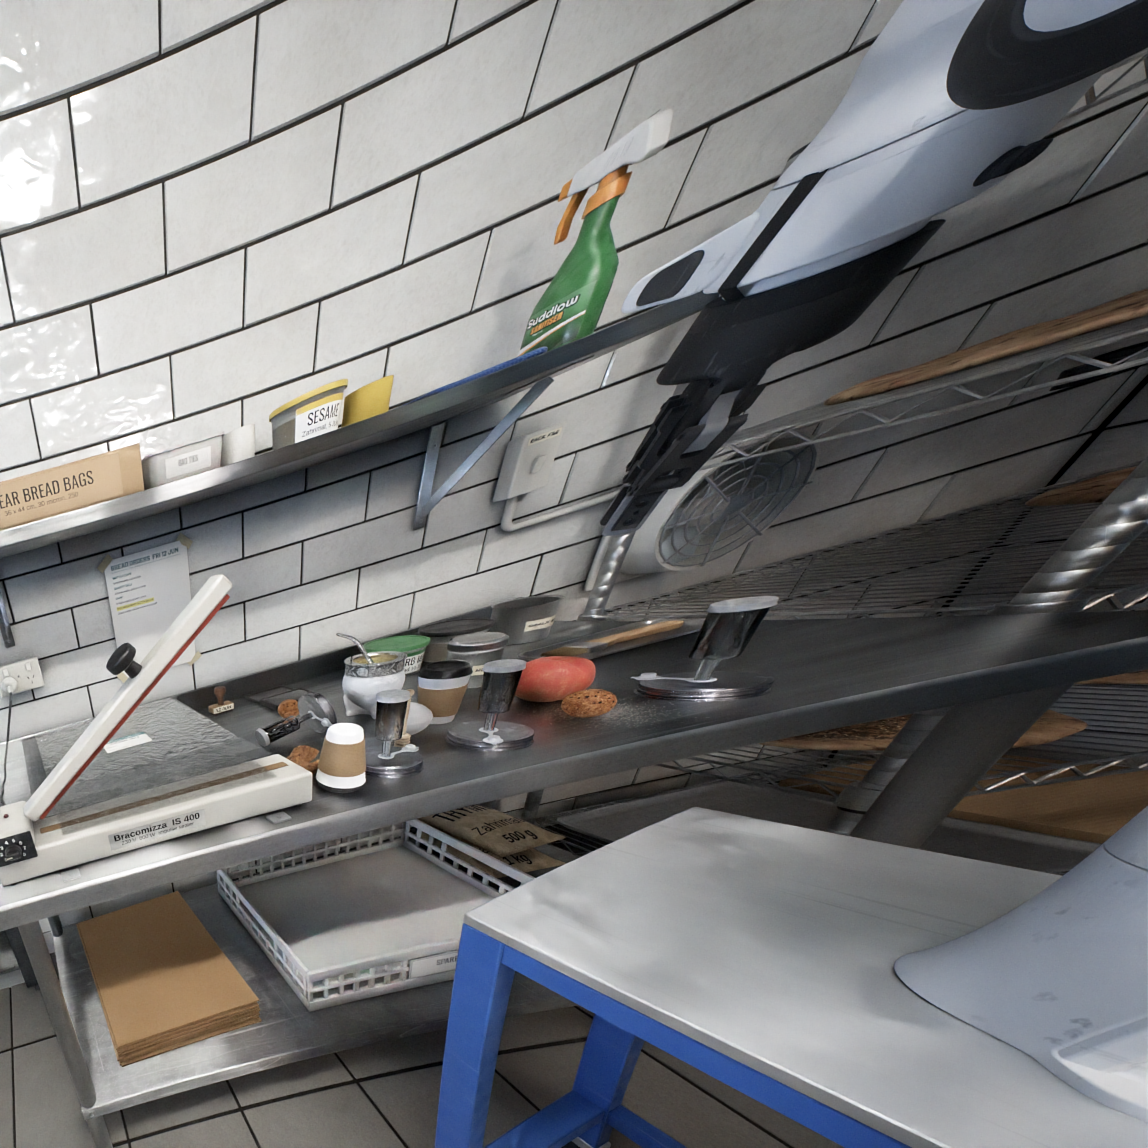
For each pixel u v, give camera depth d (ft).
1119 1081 1.239
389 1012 3.078
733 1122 3.191
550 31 2.704
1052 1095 1.246
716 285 1.424
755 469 3.624
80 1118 3.768
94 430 2.989
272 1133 3.410
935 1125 1.208
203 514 3.280
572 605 3.969
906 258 1.331
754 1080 1.351
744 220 1.389
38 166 2.543
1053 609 2.470
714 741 2.154
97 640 3.550
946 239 3.343
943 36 1.201
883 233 1.286
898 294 3.416
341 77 2.613
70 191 2.588
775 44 2.881
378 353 3.060
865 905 1.626
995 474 3.972
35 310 2.734
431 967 3.106
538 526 3.659
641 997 1.459
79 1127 3.715
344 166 2.724
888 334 3.496
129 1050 3.068
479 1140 2.282
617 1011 1.516
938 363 2.953
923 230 1.323
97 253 2.684
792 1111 1.327
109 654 3.608
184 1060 3.072
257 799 2.162
